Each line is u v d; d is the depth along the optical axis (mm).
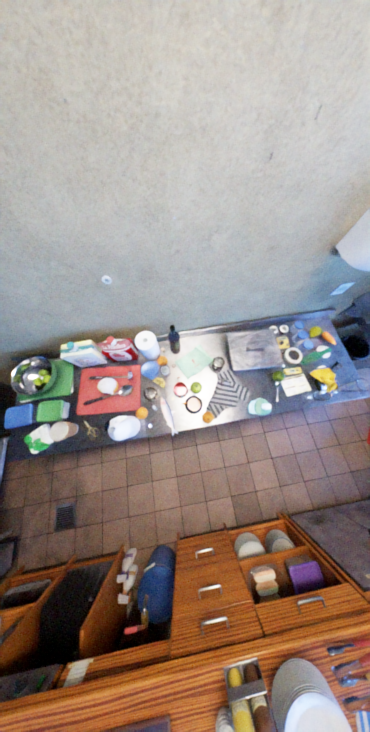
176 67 271
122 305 782
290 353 1119
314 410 1814
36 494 1586
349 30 266
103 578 1289
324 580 1020
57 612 1080
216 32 251
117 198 414
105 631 1044
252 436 1736
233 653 671
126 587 1243
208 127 334
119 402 1009
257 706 554
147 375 998
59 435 912
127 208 436
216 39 256
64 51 246
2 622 1039
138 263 591
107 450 1703
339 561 985
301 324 1105
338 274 833
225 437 1734
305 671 609
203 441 1723
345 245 626
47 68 255
